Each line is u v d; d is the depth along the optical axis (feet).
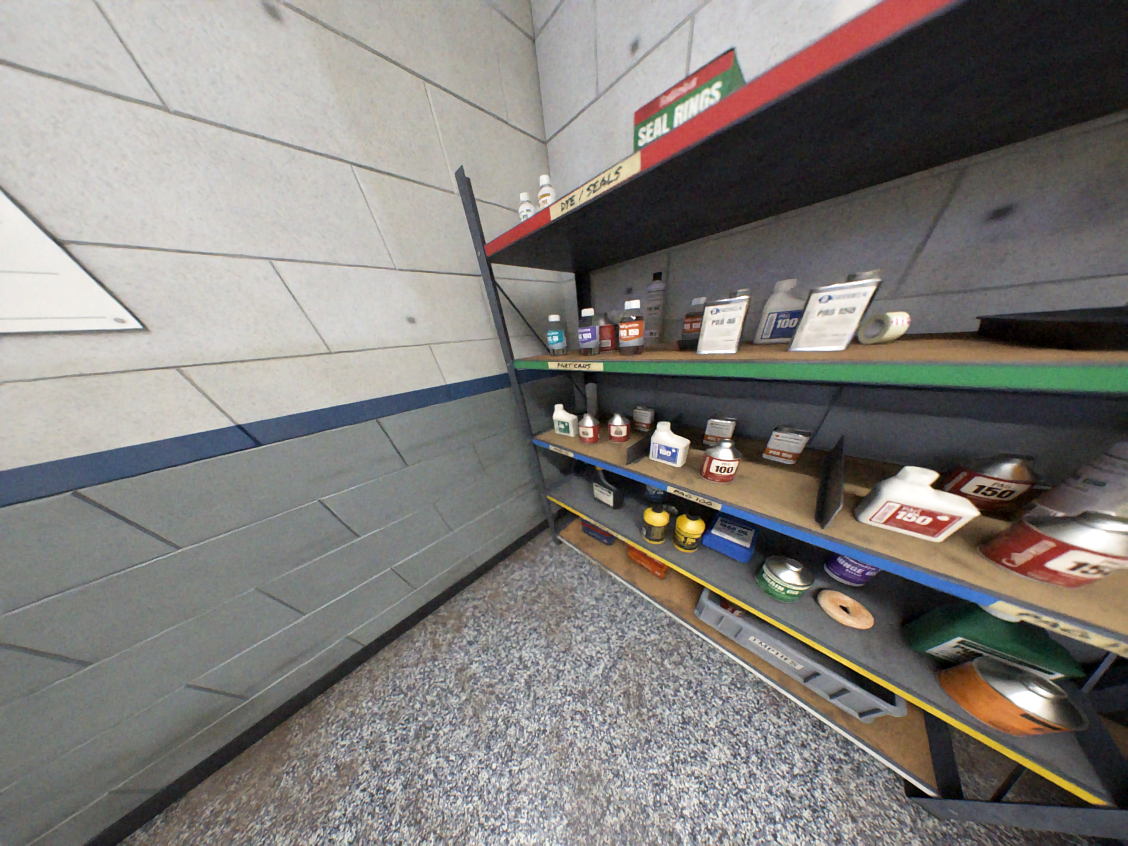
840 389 1.875
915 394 1.642
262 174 1.393
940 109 0.844
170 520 1.578
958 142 1.035
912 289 1.455
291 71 1.350
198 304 1.391
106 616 1.532
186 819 1.993
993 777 1.846
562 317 3.231
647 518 2.373
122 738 1.754
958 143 1.042
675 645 2.777
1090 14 0.591
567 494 3.445
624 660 2.693
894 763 1.766
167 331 1.354
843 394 1.872
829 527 1.347
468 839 1.803
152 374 1.366
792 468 1.886
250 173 1.367
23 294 1.078
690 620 2.723
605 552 3.654
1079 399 1.291
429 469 2.668
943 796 1.633
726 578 2.130
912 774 1.719
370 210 1.733
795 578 1.786
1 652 1.333
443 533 3.076
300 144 1.445
